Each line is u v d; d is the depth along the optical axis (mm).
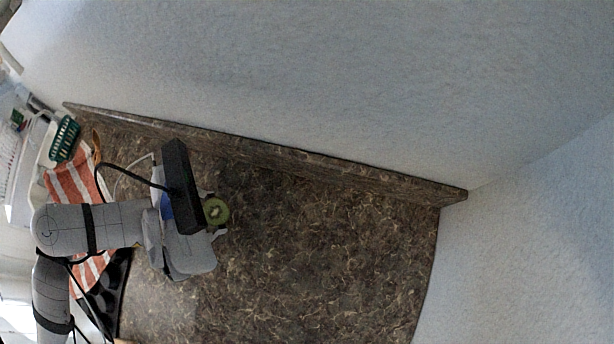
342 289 348
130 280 338
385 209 396
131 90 265
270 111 248
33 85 329
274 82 194
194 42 155
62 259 125
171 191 202
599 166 65
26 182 449
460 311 223
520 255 156
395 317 324
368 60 142
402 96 166
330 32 127
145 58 182
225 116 288
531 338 82
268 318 329
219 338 309
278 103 228
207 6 117
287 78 184
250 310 334
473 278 229
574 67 56
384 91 168
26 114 521
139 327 297
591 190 74
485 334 151
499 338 126
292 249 374
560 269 90
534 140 140
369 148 273
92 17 109
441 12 87
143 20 127
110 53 173
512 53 84
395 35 114
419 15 95
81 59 182
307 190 411
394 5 94
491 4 66
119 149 451
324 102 206
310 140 297
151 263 219
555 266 98
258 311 334
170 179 225
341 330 320
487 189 259
